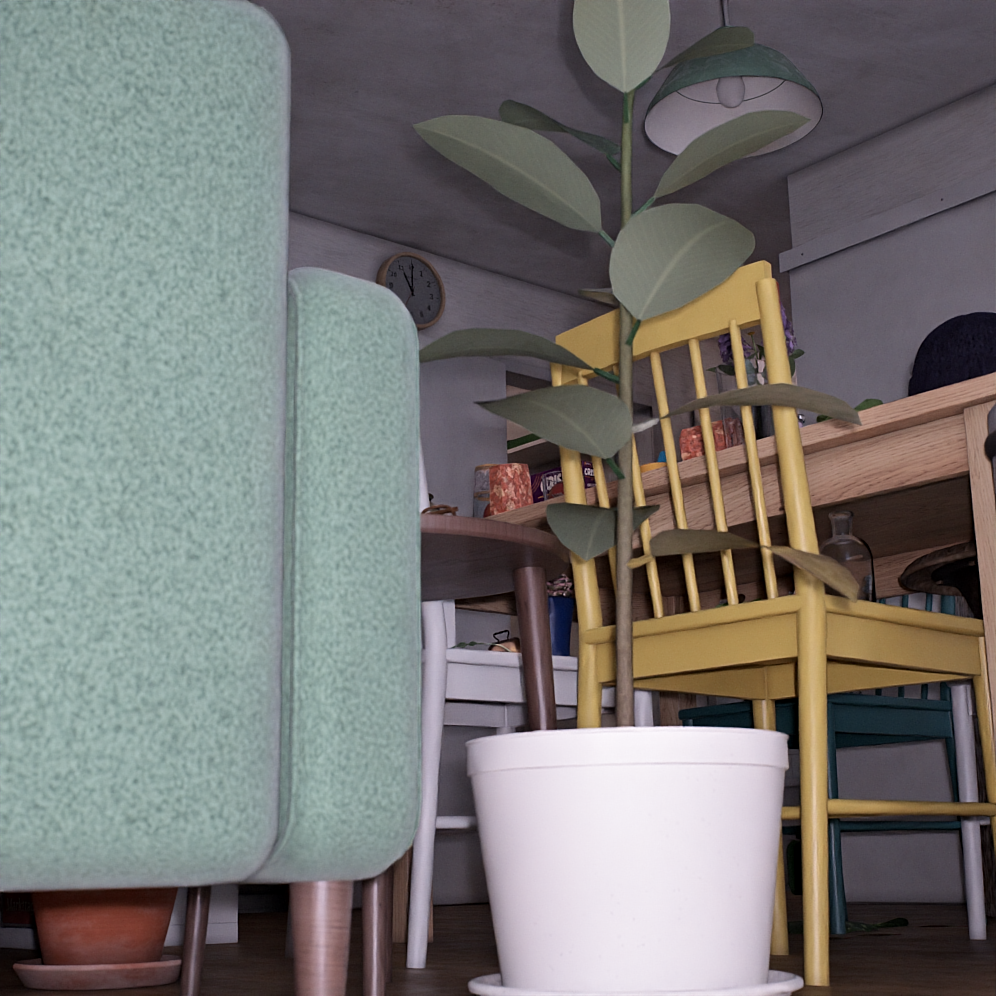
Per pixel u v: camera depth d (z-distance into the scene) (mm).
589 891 1260
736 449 2286
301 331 1128
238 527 1046
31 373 967
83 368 991
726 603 2146
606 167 5174
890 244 4809
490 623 5586
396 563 1126
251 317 1092
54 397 973
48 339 980
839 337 4915
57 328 986
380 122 4832
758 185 5334
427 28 4293
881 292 4810
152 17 1085
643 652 2024
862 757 4621
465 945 2685
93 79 1046
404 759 1098
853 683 2231
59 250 1002
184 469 1025
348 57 4440
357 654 1088
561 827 1274
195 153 1085
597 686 2076
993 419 1785
